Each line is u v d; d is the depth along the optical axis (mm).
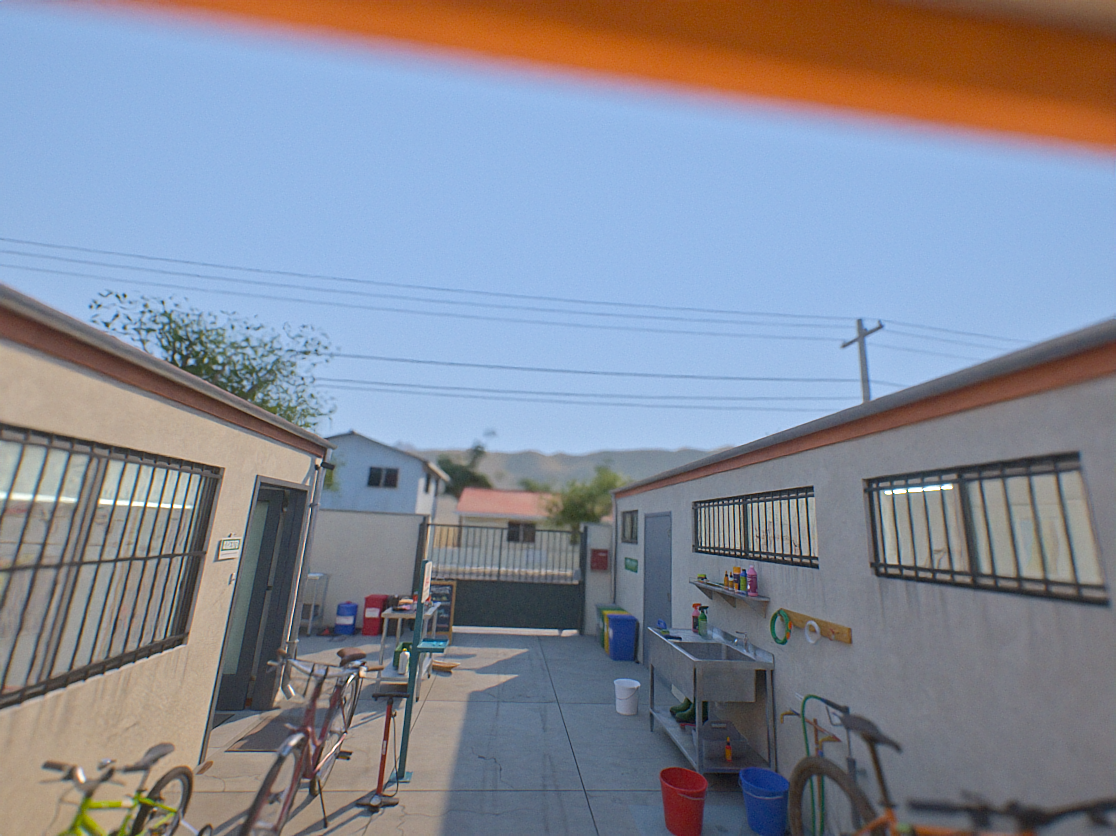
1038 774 1824
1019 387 1968
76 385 2255
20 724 2123
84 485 2350
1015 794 1897
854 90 502
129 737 2765
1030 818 1376
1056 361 1843
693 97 519
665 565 6098
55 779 2101
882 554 2681
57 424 2177
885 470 2659
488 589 8383
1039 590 1918
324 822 2832
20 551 2069
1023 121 528
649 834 2911
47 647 2263
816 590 3159
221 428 3391
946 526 2283
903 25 520
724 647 4122
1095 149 560
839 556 2968
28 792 2188
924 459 2416
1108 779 1621
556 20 468
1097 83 534
